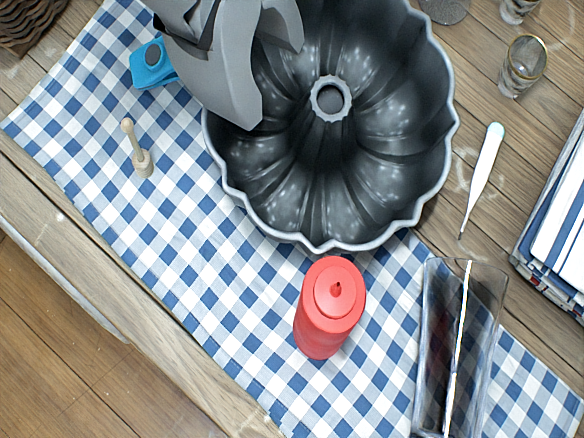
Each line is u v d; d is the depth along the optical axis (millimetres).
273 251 766
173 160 785
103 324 1115
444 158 703
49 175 776
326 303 584
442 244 779
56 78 800
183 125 795
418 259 772
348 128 723
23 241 1013
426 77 764
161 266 755
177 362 736
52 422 1577
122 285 752
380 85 814
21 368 1602
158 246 760
